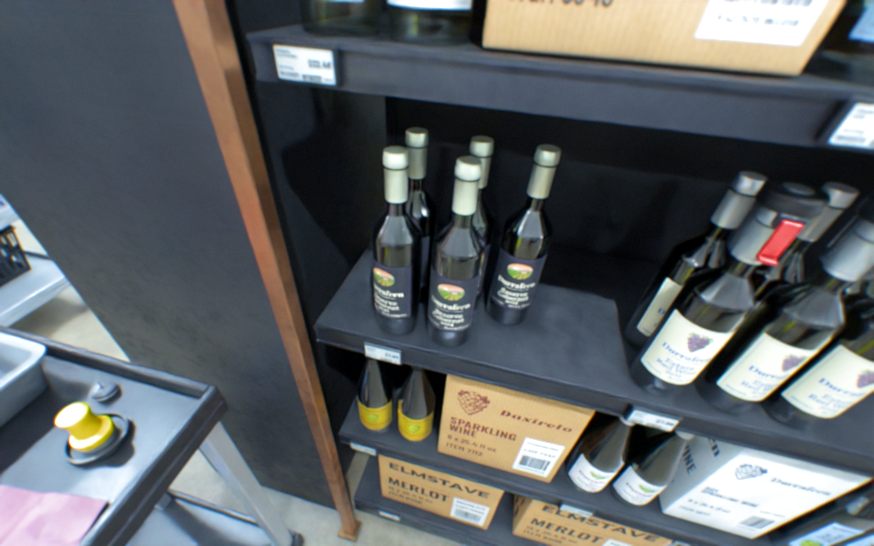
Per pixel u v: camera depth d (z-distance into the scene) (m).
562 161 0.733
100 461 0.468
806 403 0.484
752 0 0.268
